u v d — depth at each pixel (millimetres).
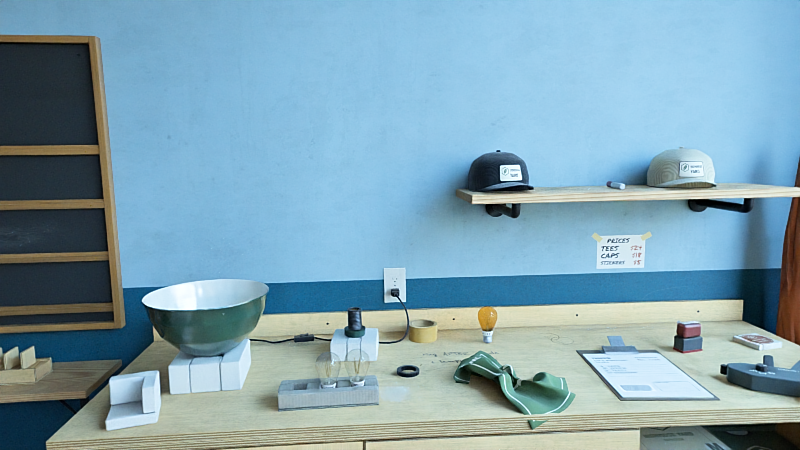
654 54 1759
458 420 1217
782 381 1317
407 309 1805
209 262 1752
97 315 1736
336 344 1546
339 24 1681
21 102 1638
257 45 1673
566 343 1674
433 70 1718
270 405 1296
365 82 1709
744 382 1358
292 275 1775
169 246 1736
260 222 1745
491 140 1760
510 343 1679
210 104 1687
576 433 1244
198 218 1731
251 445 1192
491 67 1729
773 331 1914
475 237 1799
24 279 1707
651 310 1852
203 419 1236
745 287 1886
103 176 1662
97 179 1681
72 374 1659
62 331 1750
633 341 1685
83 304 1714
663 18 1745
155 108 1678
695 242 1853
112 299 1733
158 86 1670
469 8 1701
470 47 1717
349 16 1680
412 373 1439
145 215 1719
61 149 1648
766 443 1587
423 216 1778
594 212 1815
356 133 1728
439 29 1703
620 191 1559
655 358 1535
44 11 1622
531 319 1828
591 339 1706
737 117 1805
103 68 1653
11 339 1742
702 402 1286
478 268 1814
